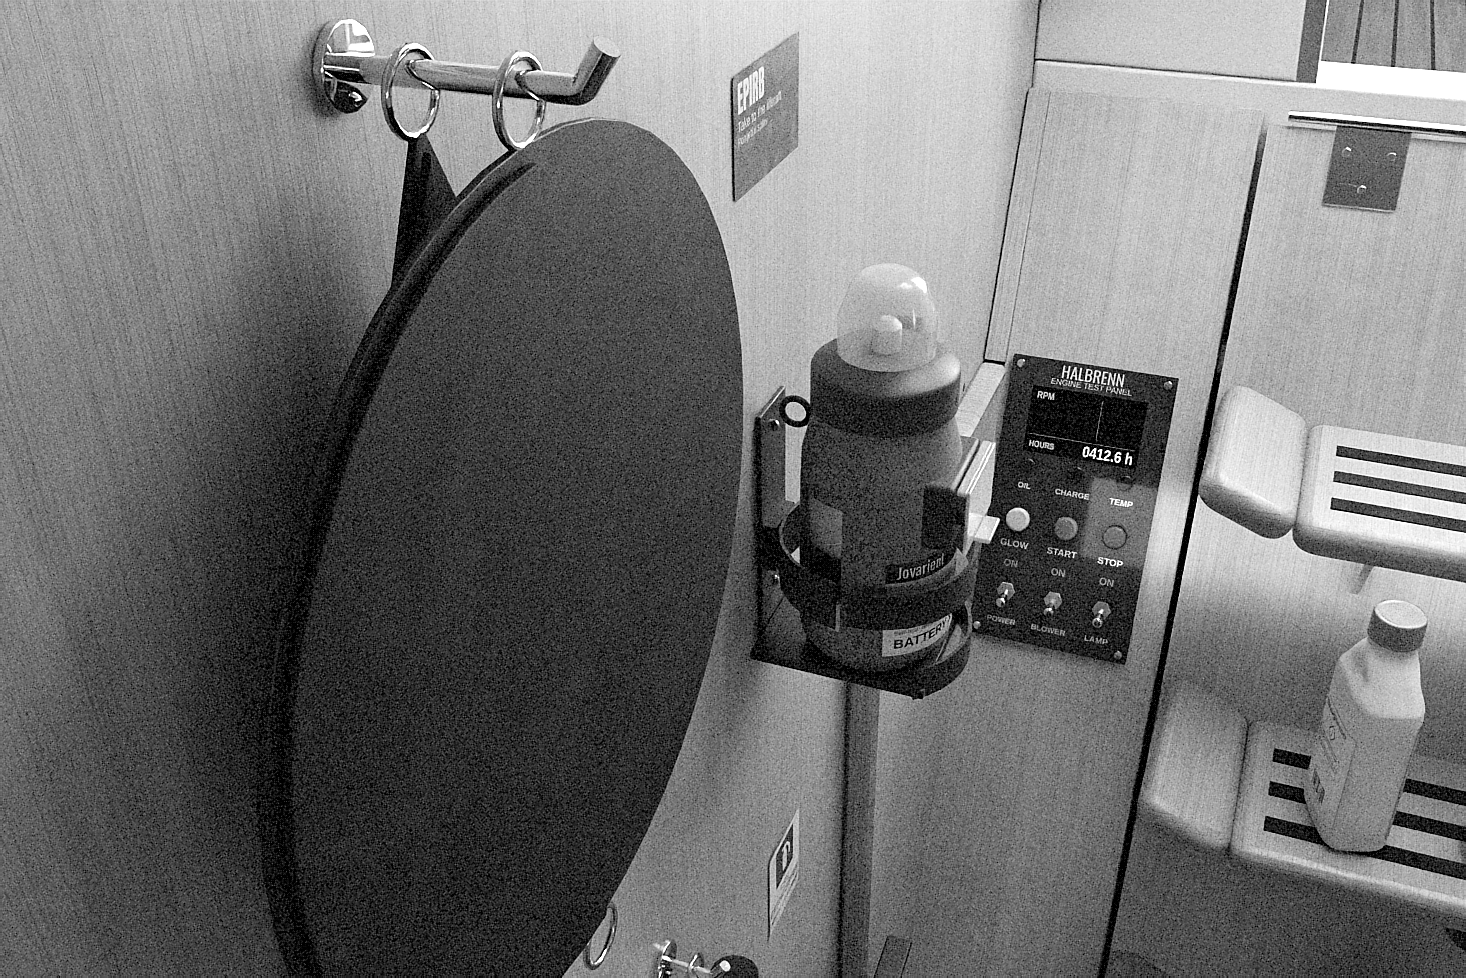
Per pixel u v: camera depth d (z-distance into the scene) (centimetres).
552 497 43.7
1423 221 123.1
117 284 34.1
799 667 83.8
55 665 34.5
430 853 40.7
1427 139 122.3
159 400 36.1
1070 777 138.9
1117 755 137.1
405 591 36.9
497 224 37.8
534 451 42.1
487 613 41.2
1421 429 124.9
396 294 34.8
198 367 37.2
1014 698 140.0
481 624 41.0
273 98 38.0
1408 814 121.5
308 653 33.4
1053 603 135.9
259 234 38.5
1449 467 120.8
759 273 75.4
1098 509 134.6
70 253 32.6
